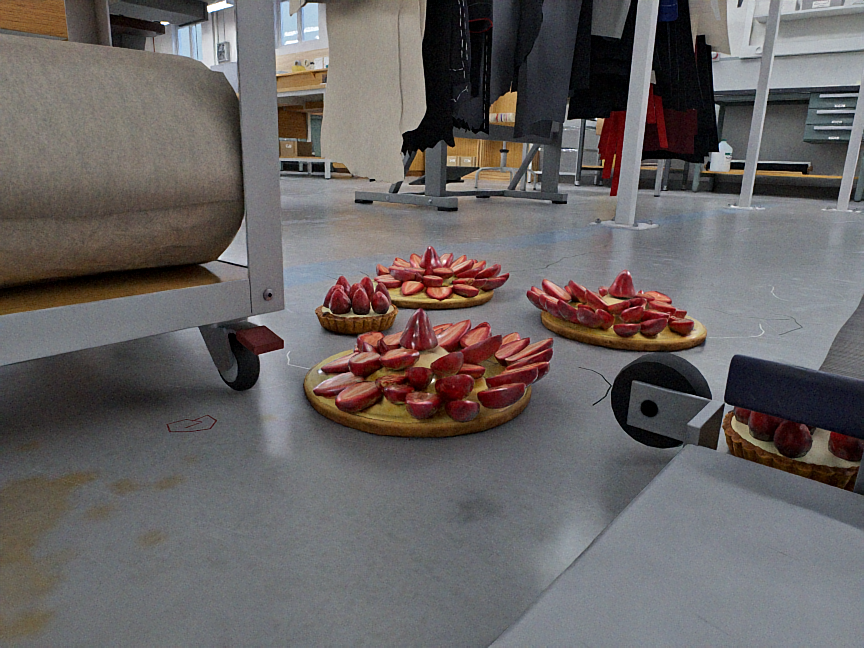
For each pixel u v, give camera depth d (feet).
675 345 2.092
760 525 0.825
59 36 4.930
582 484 1.204
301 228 5.494
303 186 13.929
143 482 1.161
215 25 35.894
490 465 1.271
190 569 0.920
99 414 1.458
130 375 1.723
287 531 1.024
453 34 4.901
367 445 1.344
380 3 4.615
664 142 8.887
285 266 3.539
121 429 1.383
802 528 0.819
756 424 1.245
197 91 1.372
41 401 1.522
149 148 1.258
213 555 0.955
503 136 8.986
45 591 0.860
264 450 1.306
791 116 17.632
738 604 0.671
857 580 0.714
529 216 7.504
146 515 1.055
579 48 6.935
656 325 2.042
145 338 2.076
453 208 7.939
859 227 7.576
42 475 1.172
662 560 0.746
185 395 1.592
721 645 0.612
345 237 4.941
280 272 1.561
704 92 9.470
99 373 1.731
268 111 1.439
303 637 0.795
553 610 0.657
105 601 0.846
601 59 7.584
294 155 20.964
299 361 1.888
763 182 18.466
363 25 4.901
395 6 4.553
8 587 0.864
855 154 10.529
